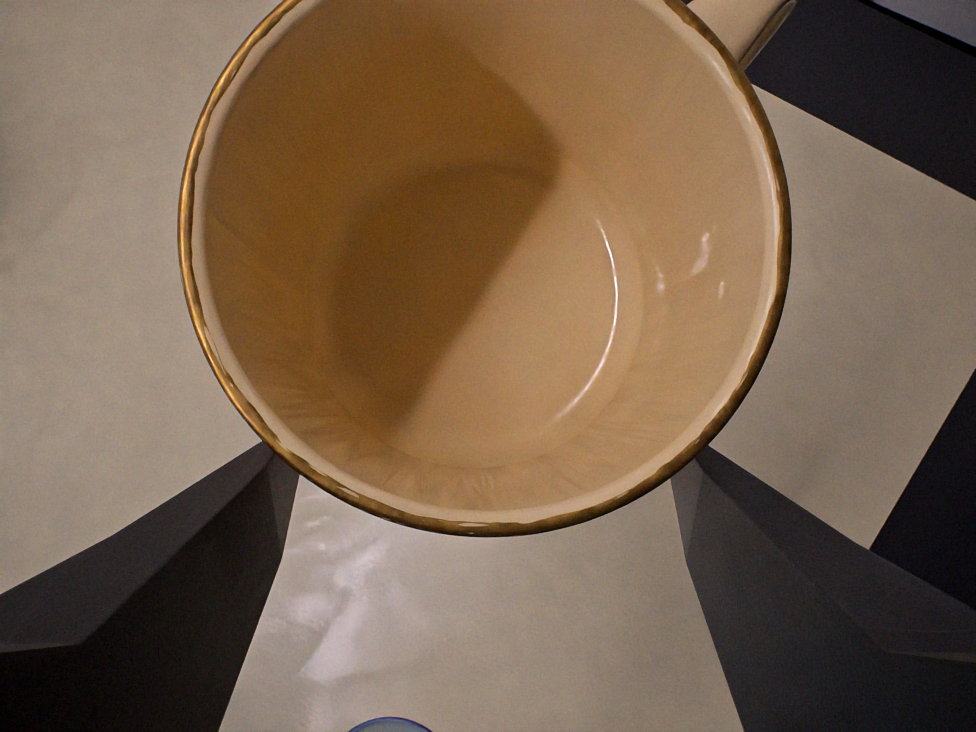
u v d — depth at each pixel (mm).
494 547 381
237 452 404
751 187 102
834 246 403
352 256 166
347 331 165
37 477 411
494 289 167
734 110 100
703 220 122
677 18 99
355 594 382
